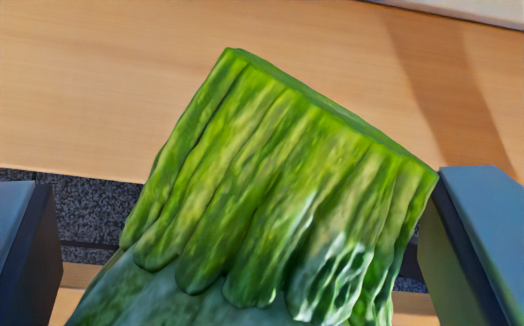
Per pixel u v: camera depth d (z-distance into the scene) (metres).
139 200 0.104
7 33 0.615
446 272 0.098
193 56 0.654
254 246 0.090
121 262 0.097
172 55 0.649
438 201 0.103
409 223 0.097
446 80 0.714
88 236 1.219
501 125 0.731
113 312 0.094
